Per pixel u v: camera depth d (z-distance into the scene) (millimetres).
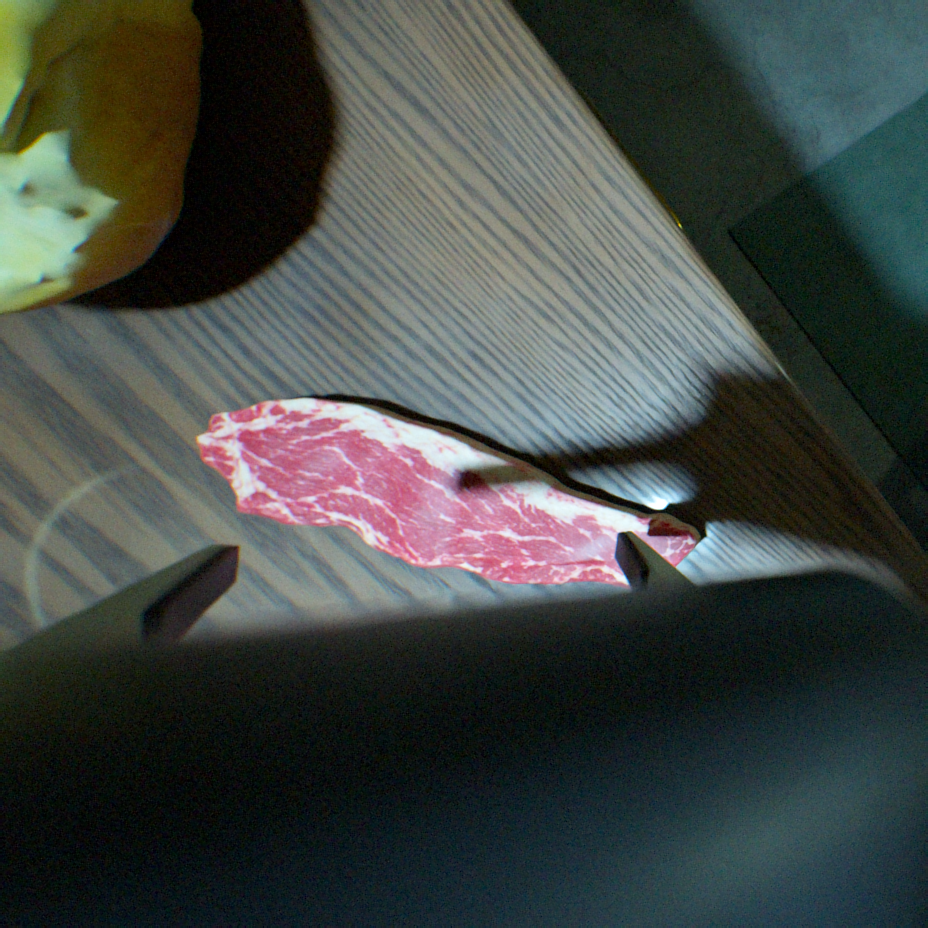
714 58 1003
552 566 161
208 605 93
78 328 144
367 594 161
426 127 158
